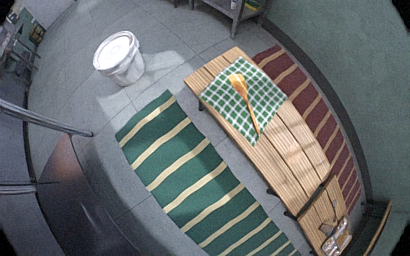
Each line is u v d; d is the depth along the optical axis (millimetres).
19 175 434
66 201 481
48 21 1156
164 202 718
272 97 582
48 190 480
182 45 927
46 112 833
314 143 542
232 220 700
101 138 792
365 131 582
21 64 584
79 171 525
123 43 663
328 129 807
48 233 442
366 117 536
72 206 479
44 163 729
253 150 538
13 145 460
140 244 655
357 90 537
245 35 957
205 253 654
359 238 434
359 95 536
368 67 365
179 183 744
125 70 705
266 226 683
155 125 806
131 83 852
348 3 231
